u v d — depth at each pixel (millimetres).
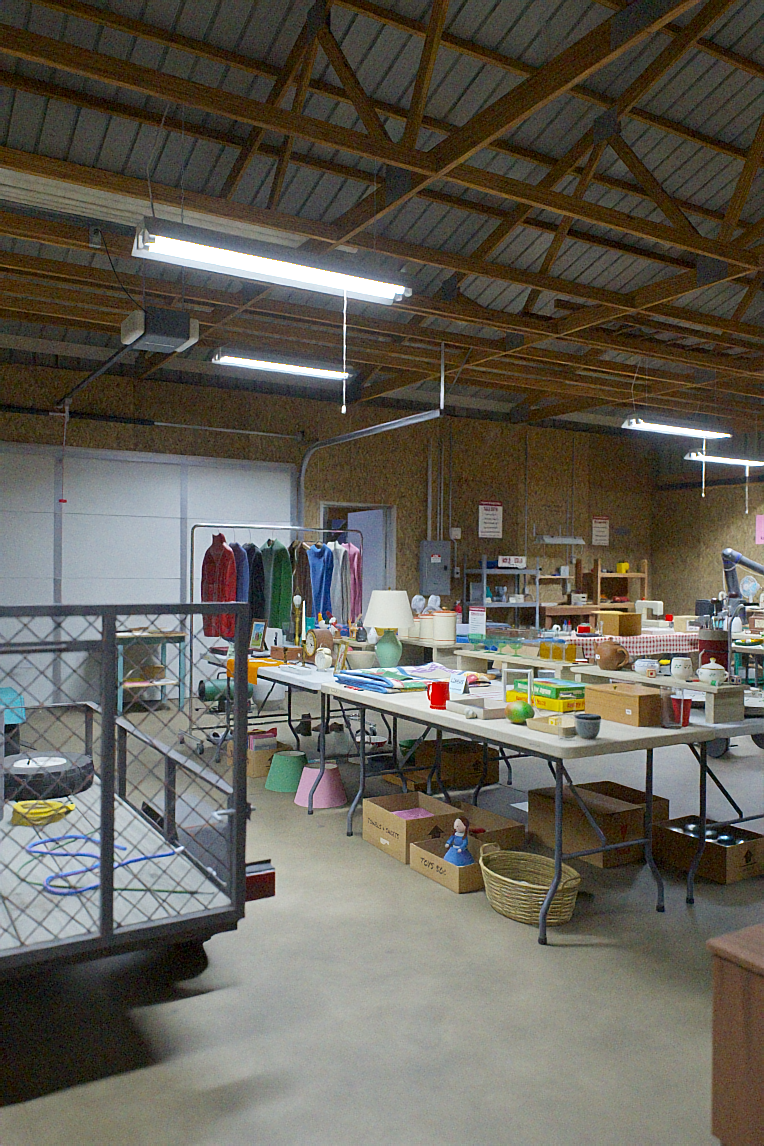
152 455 8615
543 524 11300
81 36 5331
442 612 4980
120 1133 2023
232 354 7117
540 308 9153
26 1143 1985
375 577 10395
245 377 9333
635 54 6114
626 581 11959
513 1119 2089
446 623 4979
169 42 5362
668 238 4933
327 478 9692
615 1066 2318
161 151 6317
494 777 5433
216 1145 1985
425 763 5580
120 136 6112
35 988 2717
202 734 6926
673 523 12005
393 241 5173
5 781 3331
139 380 8618
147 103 5899
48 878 2460
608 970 2878
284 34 5534
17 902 2327
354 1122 2072
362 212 4735
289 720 6182
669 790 5279
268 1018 2549
